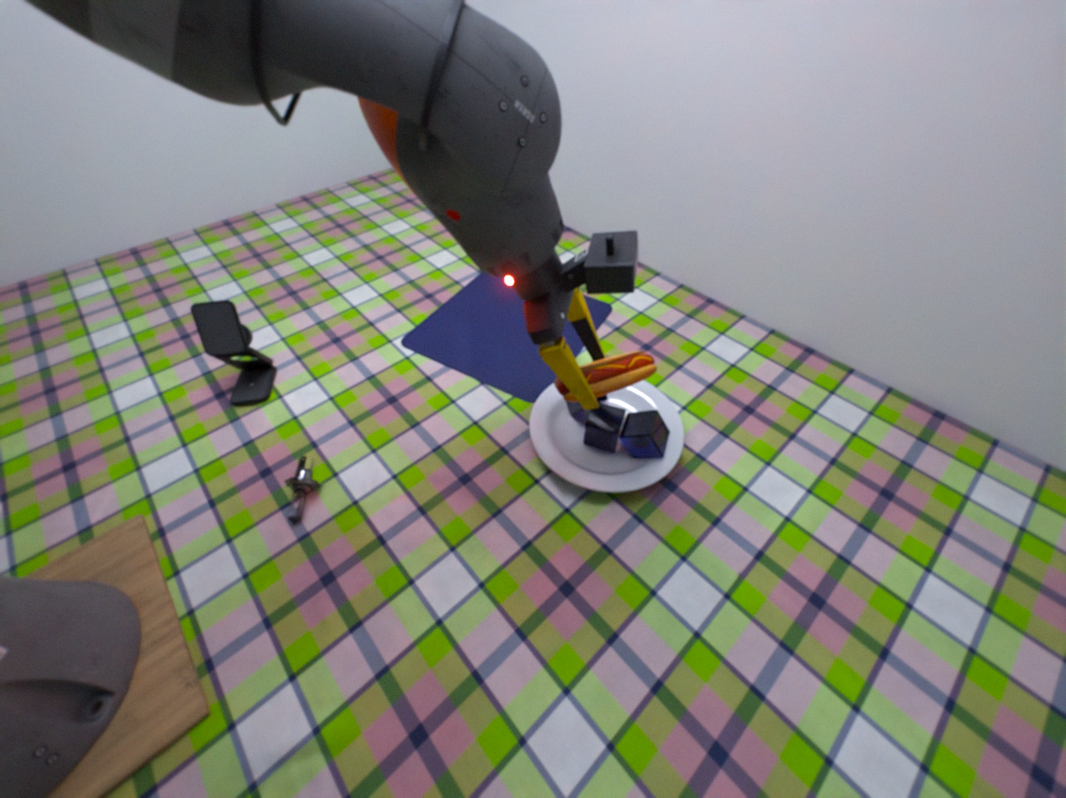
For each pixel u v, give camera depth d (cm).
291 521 60.2
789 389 76.1
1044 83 49.0
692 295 94.4
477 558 57.1
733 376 78.3
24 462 68.0
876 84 58.6
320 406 74.7
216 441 70.1
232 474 66.1
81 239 103.1
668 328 87.2
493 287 96.9
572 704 46.7
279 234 113.6
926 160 58.7
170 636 50.7
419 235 112.7
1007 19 48.7
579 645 50.4
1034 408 63.5
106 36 24.9
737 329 86.8
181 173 108.4
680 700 46.9
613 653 49.8
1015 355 62.1
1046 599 53.3
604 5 79.6
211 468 66.8
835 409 73.0
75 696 44.7
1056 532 58.8
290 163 122.3
